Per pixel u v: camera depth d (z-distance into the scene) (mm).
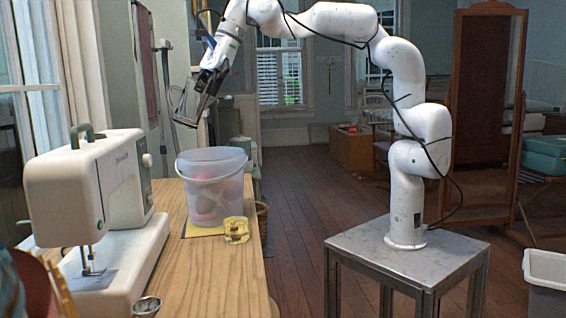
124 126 1752
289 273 2186
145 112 1536
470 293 1117
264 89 6044
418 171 991
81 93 1321
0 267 223
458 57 2190
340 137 4707
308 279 2114
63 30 1261
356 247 1095
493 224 2692
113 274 652
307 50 6043
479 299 1098
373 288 2002
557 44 4370
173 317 632
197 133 2145
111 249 752
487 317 1724
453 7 6225
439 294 914
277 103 6119
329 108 6303
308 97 6203
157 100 1805
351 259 1070
